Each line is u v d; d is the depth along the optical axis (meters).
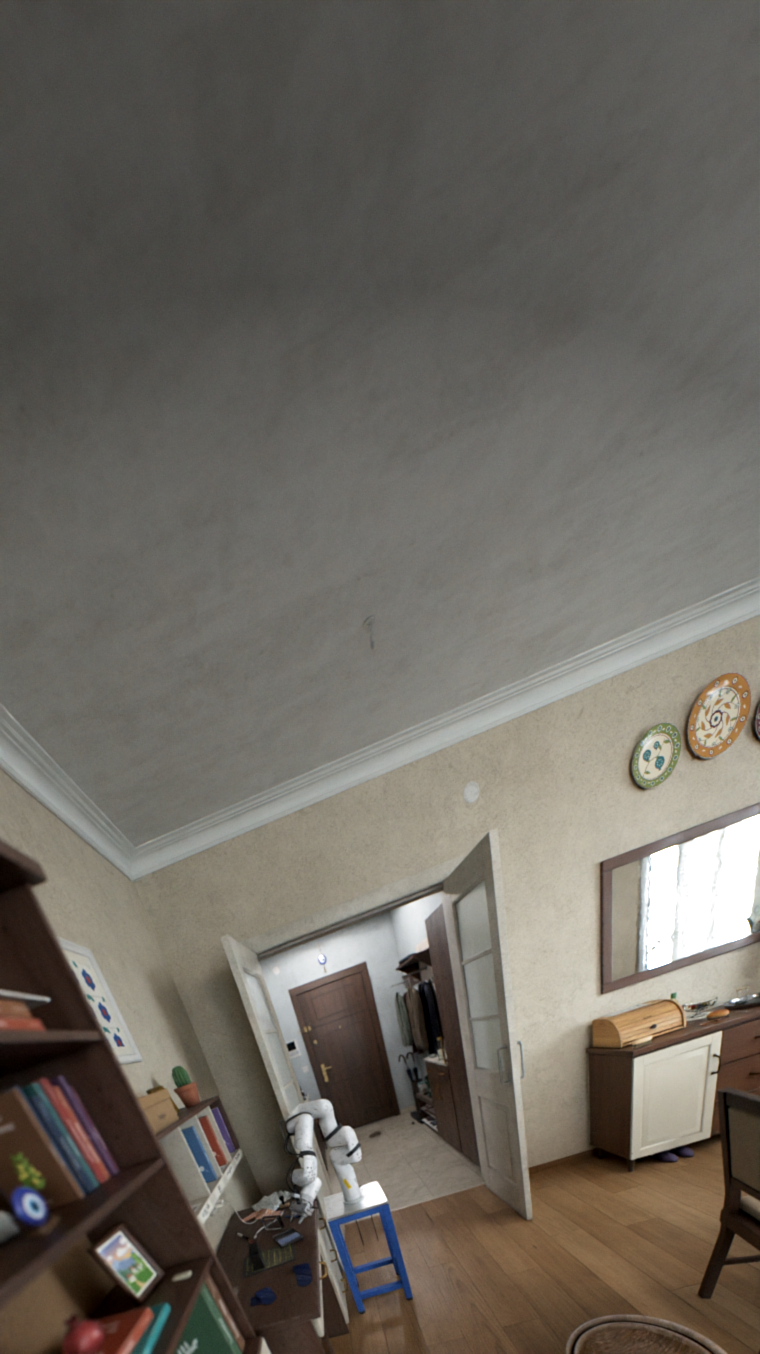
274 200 0.656
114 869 2.138
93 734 1.473
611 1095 2.710
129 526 0.971
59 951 0.795
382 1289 2.290
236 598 1.201
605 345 0.950
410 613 1.440
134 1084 1.647
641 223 0.801
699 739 2.155
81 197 0.605
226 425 0.870
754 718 2.134
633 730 2.145
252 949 2.527
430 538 1.224
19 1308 0.816
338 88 0.594
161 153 0.595
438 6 0.565
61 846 1.626
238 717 1.620
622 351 0.970
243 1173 2.909
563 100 0.658
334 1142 2.006
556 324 0.892
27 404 0.761
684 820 2.308
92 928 1.684
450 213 0.720
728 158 0.763
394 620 1.445
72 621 1.117
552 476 1.176
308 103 0.596
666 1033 2.510
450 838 2.323
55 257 0.641
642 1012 2.531
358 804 2.252
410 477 1.065
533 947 2.563
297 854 2.341
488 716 2.097
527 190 0.724
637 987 2.672
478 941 2.225
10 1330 0.783
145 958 2.207
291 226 0.682
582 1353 1.619
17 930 0.779
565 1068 2.886
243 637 1.320
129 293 0.690
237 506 1.003
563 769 2.206
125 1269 0.978
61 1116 0.828
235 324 0.754
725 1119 1.400
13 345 0.700
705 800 2.273
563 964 2.606
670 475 1.286
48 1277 0.909
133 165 0.596
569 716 2.118
